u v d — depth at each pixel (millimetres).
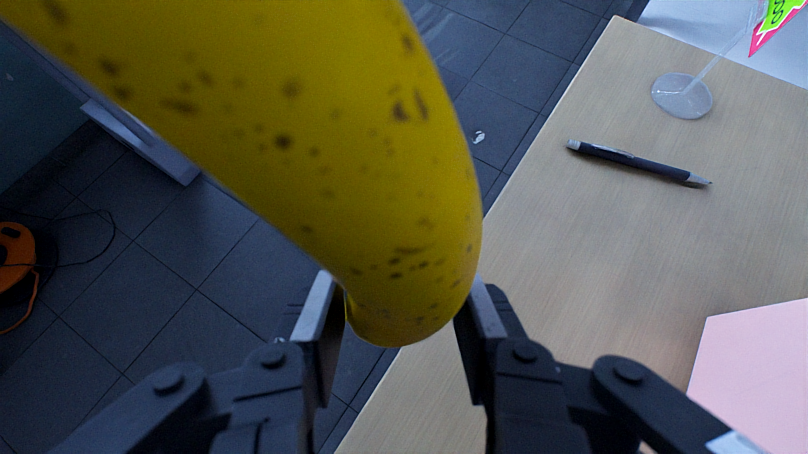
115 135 1141
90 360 1027
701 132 369
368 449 273
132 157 1276
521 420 54
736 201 340
